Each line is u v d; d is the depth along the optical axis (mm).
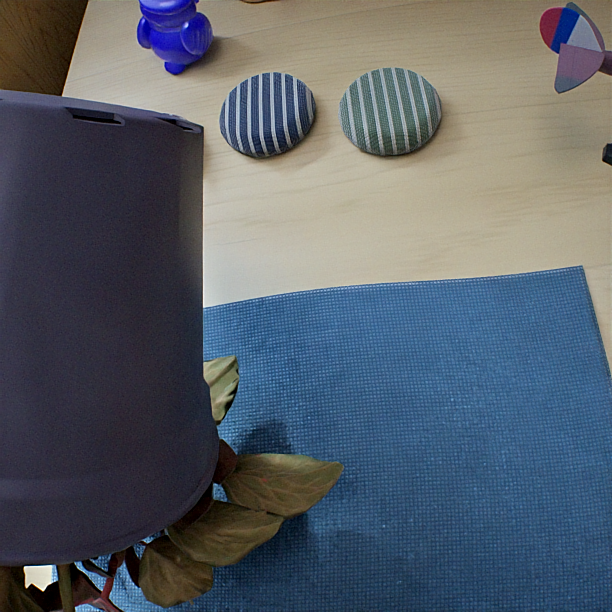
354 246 252
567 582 180
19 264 101
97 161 104
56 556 112
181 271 130
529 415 207
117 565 149
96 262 109
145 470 127
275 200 270
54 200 101
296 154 278
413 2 305
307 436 224
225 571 210
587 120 251
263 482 186
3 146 96
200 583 151
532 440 203
